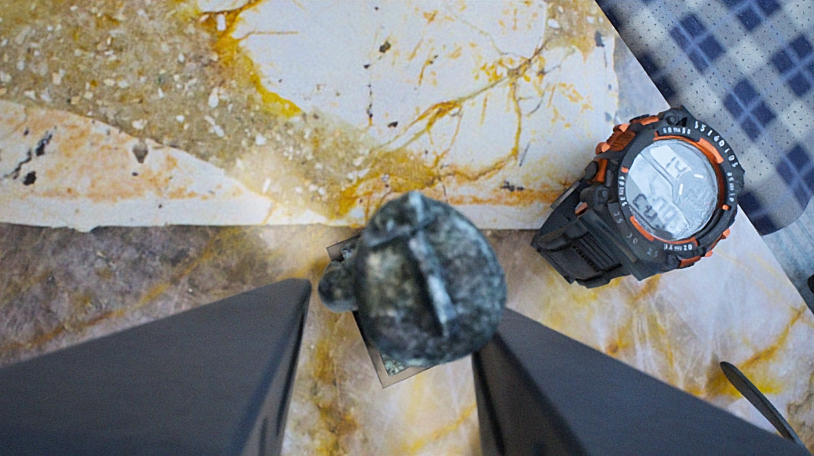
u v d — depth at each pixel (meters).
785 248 0.566
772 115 0.553
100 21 0.227
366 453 0.227
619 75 0.248
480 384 0.084
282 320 0.073
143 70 0.227
